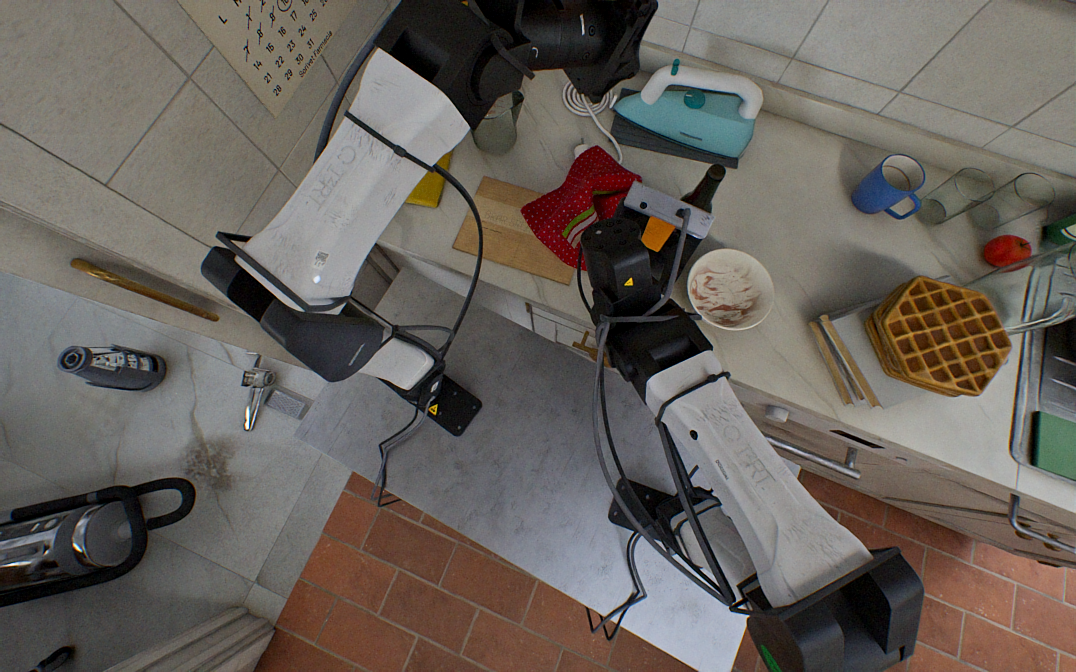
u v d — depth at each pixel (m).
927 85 0.805
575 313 0.834
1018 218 0.892
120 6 0.495
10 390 1.683
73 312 1.768
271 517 1.564
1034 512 0.920
